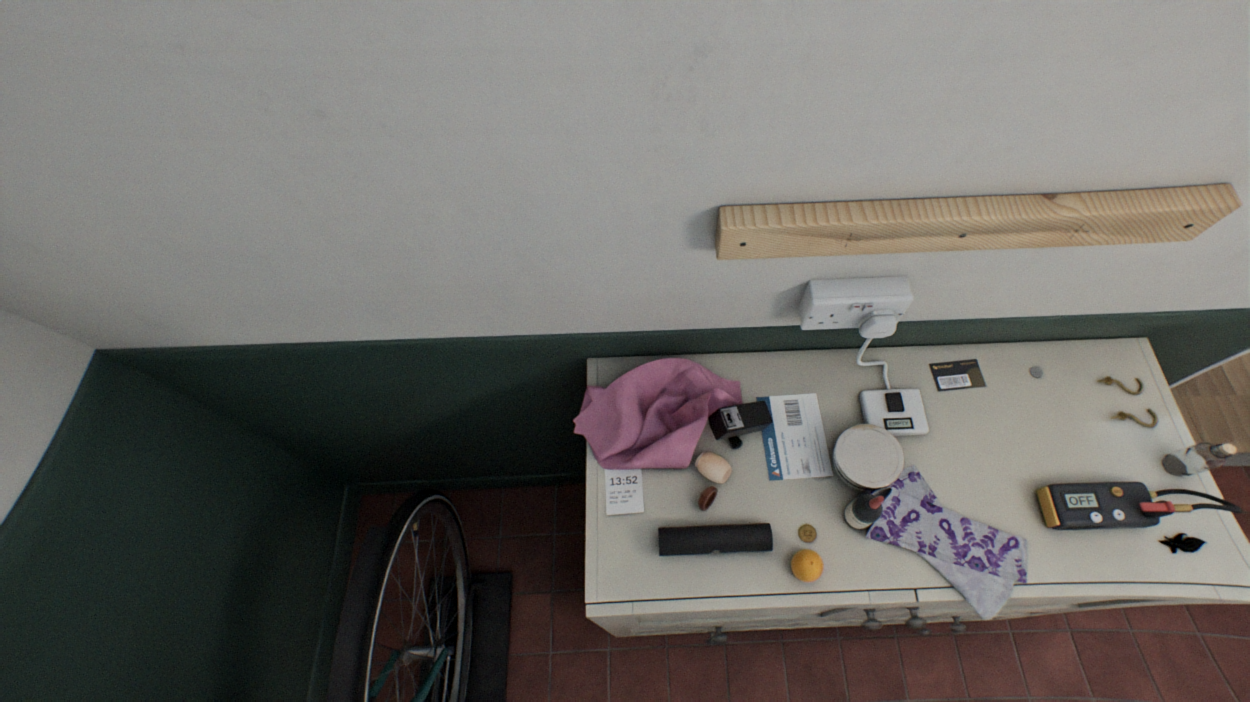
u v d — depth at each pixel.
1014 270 0.973
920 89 0.652
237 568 1.373
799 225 0.785
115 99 0.630
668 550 0.996
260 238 0.819
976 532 1.045
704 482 1.077
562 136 0.684
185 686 1.246
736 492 1.071
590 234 0.839
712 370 1.165
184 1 0.545
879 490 1.038
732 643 1.782
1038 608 1.312
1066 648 1.790
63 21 0.569
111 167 0.707
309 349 1.081
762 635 1.790
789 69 0.621
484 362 1.174
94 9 0.557
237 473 1.379
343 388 1.249
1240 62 0.659
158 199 0.750
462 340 1.081
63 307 0.950
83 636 1.060
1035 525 1.056
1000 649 1.785
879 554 1.032
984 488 1.080
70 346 1.028
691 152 0.714
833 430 1.119
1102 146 0.742
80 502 1.039
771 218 0.788
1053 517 1.030
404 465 1.721
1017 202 0.801
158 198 0.749
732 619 1.293
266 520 1.474
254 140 0.673
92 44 0.584
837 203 0.798
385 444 1.559
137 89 0.619
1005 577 1.018
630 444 1.081
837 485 1.078
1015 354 1.186
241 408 1.314
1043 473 1.092
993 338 1.184
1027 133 0.716
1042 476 1.090
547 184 0.750
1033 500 1.073
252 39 0.571
